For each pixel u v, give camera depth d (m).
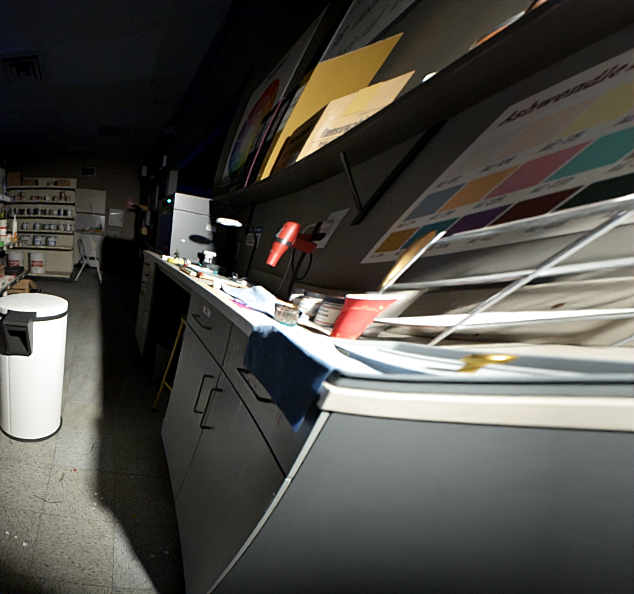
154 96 3.101
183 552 1.030
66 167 6.238
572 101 0.658
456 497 0.458
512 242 0.647
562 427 0.375
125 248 7.228
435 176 0.777
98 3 2.182
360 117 0.904
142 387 2.263
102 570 1.118
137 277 6.544
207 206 1.664
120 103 3.250
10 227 5.405
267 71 1.581
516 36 0.584
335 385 0.395
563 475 0.414
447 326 0.532
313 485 0.498
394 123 0.749
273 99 1.458
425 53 0.900
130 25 2.328
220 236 1.757
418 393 0.379
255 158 1.168
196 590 0.834
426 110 0.730
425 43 0.910
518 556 0.509
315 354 0.430
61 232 4.968
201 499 0.962
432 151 0.801
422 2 0.960
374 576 0.618
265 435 0.610
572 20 0.587
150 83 2.900
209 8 2.287
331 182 1.027
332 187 1.018
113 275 6.449
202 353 1.087
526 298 0.604
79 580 1.086
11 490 1.445
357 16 1.139
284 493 0.524
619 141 0.603
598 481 0.413
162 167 3.772
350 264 0.901
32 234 5.430
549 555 0.496
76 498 1.413
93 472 1.549
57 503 1.388
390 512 0.500
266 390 0.588
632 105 0.608
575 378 0.348
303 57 1.344
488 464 0.417
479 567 0.540
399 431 0.406
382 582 0.624
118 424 1.880
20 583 1.074
